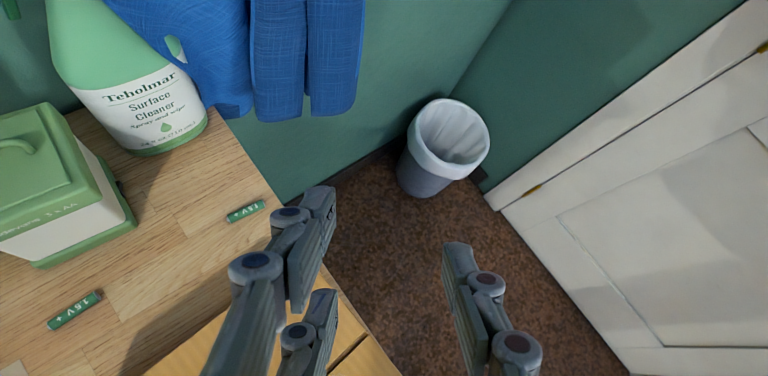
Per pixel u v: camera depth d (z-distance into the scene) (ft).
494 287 0.481
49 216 1.005
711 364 3.733
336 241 4.440
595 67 3.147
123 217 1.259
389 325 4.239
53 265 1.229
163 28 1.064
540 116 3.823
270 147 2.782
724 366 3.631
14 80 1.220
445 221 4.891
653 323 4.088
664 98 2.815
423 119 4.184
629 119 3.094
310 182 4.085
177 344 1.250
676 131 2.917
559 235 4.477
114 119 1.187
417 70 3.375
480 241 4.910
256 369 0.273
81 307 1.196
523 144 4.188
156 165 1.444
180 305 1.293
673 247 3.462
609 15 2.868
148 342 1.232
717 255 3.187
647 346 4.276
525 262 4.961
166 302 1.286
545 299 4.836
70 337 1.187
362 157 4.575
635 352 4.471
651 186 3.333
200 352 0.897
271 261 0.356
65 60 0.976
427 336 4.298
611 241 3.973
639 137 3.161
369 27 2.296
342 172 4.427
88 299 1.206
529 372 0.369
